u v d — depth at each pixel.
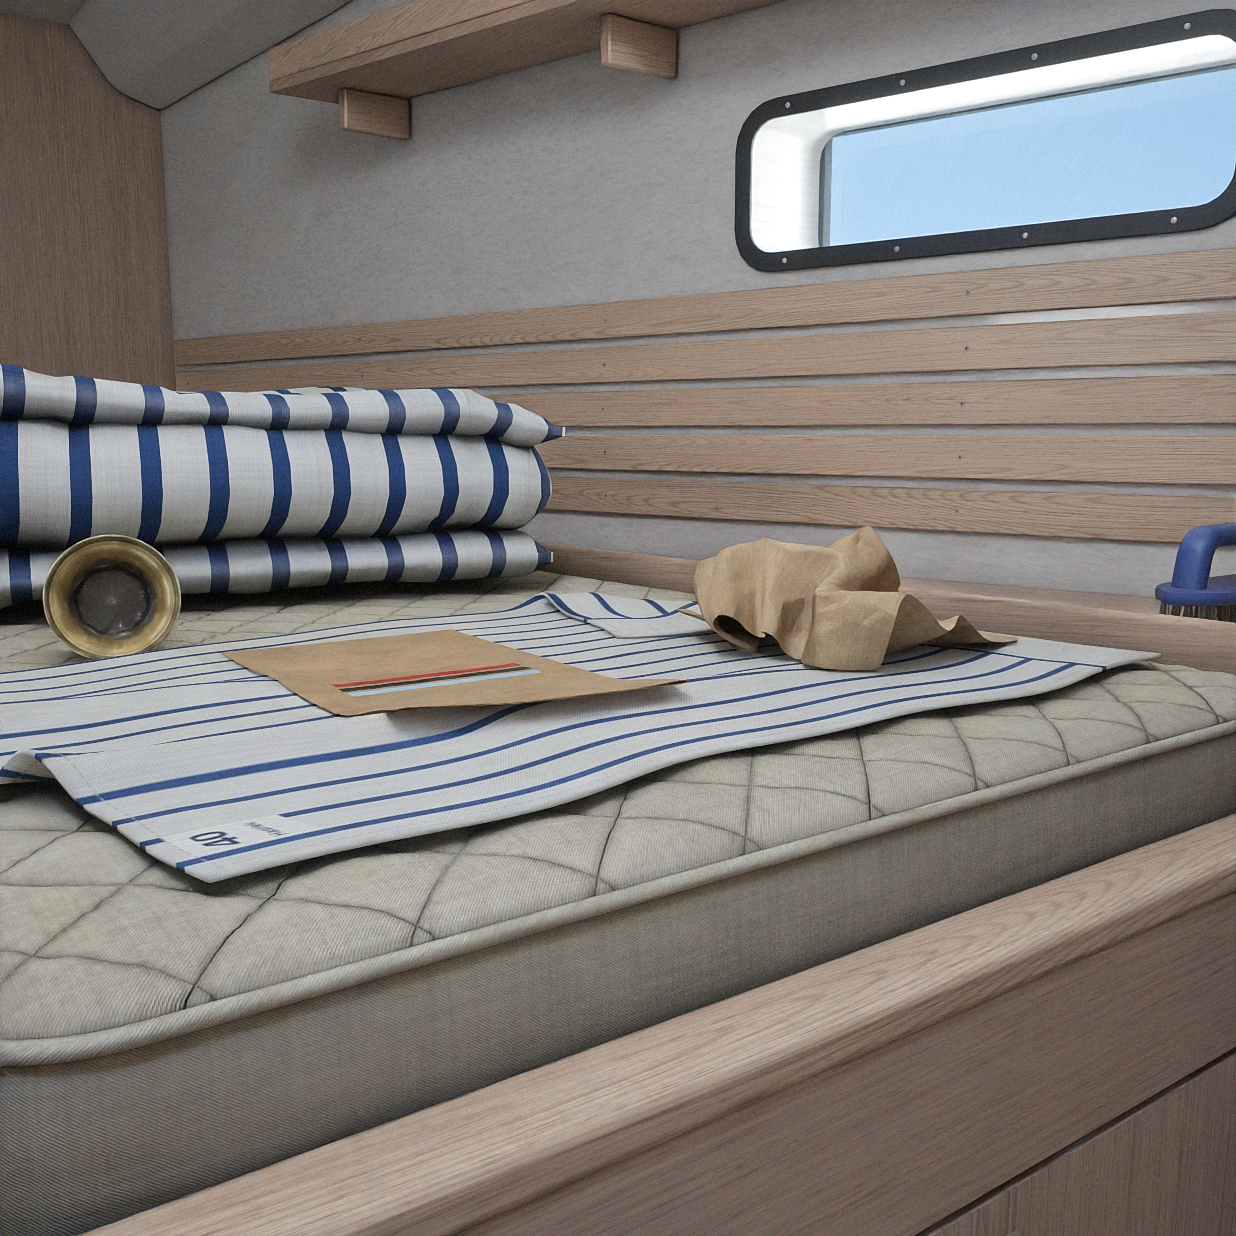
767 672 0.692
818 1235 0.444
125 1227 0.319
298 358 1.961
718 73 1.402
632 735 0.569
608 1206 0.380
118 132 2.088
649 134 1.473
